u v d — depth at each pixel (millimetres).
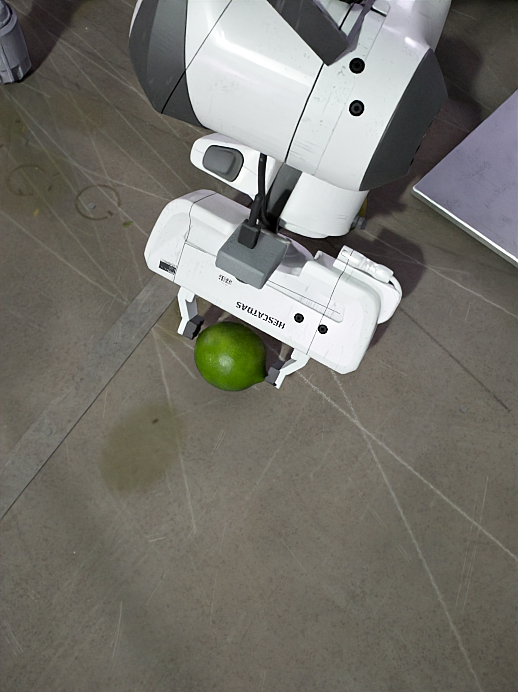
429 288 665
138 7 370
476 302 659
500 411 609
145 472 578
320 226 488
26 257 672
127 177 719
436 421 604
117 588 536
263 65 356
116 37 813
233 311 556
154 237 551
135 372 619
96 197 706
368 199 712
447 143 749
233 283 547
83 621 525
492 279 671
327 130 366
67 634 521
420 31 381
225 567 545
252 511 565
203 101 378
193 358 627
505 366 629
